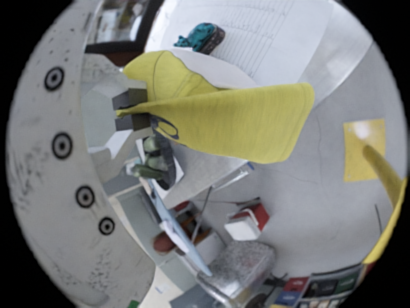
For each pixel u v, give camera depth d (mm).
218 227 2023
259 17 96
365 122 321
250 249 1296
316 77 89
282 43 99
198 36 139
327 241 632
